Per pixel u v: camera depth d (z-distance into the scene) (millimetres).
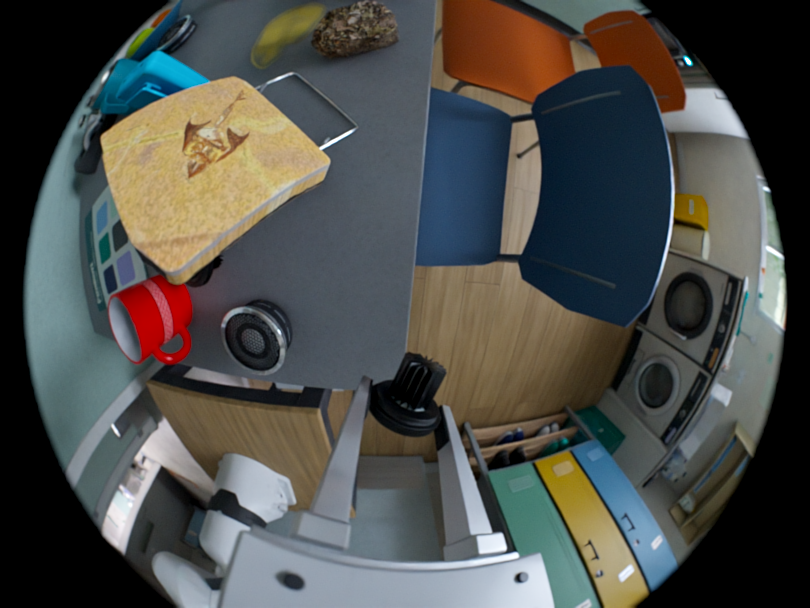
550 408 1399
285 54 129
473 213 486
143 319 129
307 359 246
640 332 1197
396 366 259
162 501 1160
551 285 340
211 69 112
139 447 872
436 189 468
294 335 235
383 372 260
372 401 131
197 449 328
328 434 347
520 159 844
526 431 1366
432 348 1113
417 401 130
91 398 145
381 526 881
